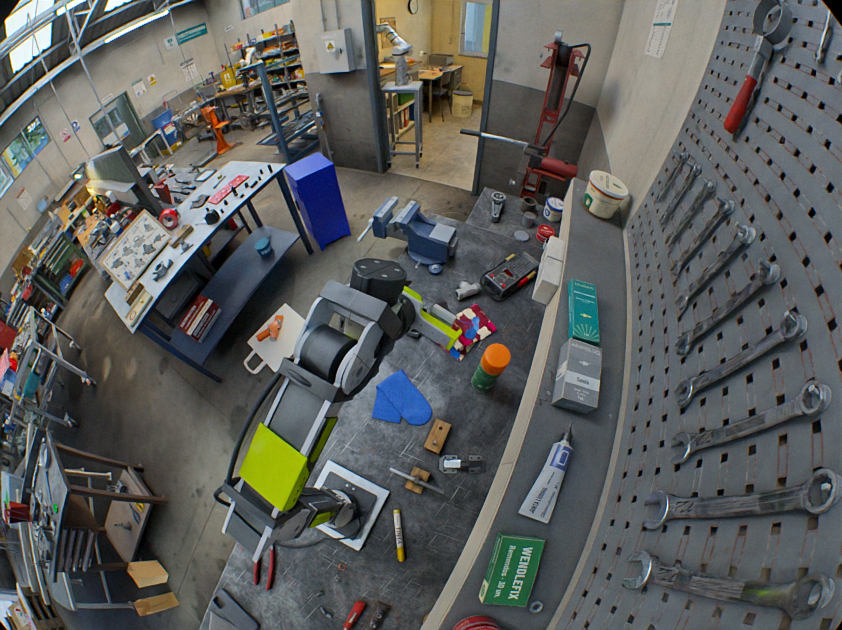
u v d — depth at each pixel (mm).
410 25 2731
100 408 1514
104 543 894
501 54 1428
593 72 1243
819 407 58
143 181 1131
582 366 453
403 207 2576
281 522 243
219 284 1940
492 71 1570
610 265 633
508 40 1311
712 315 237
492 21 1216
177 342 1681
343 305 285
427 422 765
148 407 1583
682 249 350
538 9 1016
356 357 270
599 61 1151
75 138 2052
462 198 2648
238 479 266
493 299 949
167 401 1624
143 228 1159
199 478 1374
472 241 1102
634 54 655
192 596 912
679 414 262
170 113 3801
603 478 394
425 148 3208
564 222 803
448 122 3692
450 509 645
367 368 310
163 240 1235
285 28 3329
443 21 3022
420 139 2864
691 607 92
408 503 655
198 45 3498
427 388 813
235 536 234
